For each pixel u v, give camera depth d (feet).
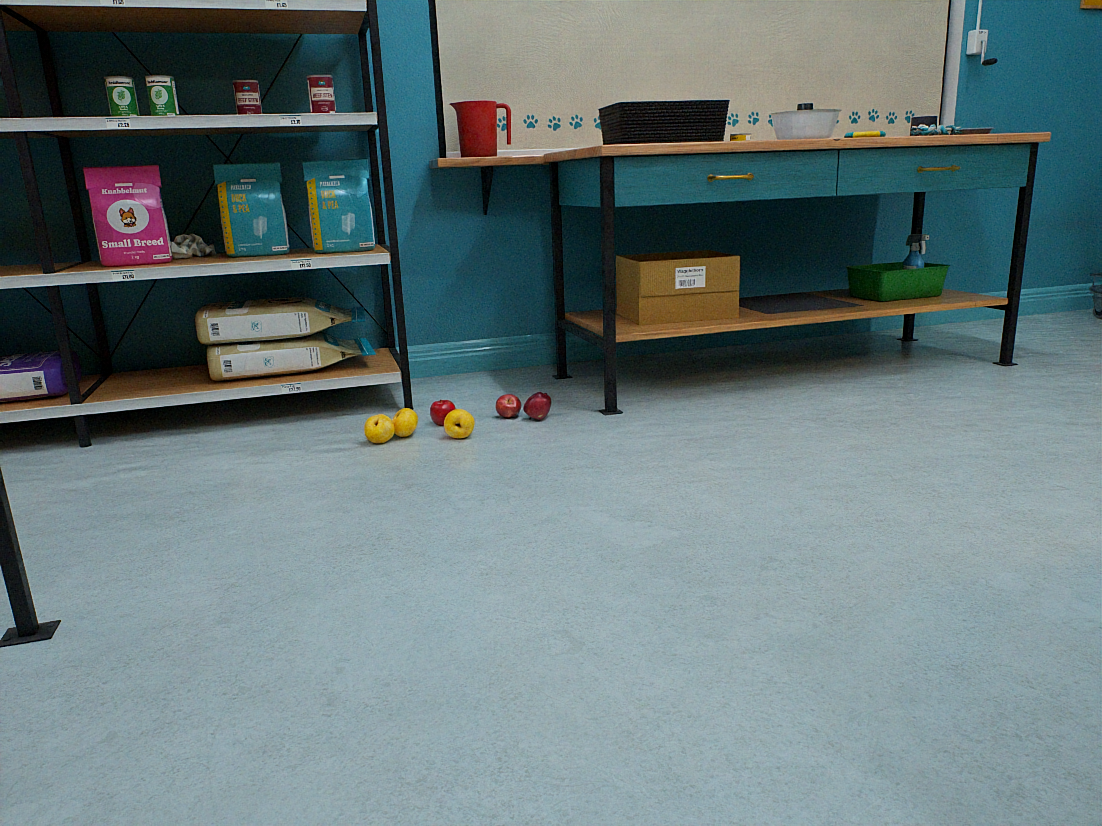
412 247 9.588
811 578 4.684
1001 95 11.370
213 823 3.040
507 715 3.588
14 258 8.454
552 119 9.836
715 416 7.881
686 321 8.569
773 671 3.828
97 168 7.525
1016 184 8.809
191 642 4.273
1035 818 2.912
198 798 3.168
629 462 6.706
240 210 8.052
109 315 8.847
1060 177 12.021
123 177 7.613
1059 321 11.845
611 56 9.852
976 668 3.789
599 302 10.440
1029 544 4.994
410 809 3.070
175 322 9.056
